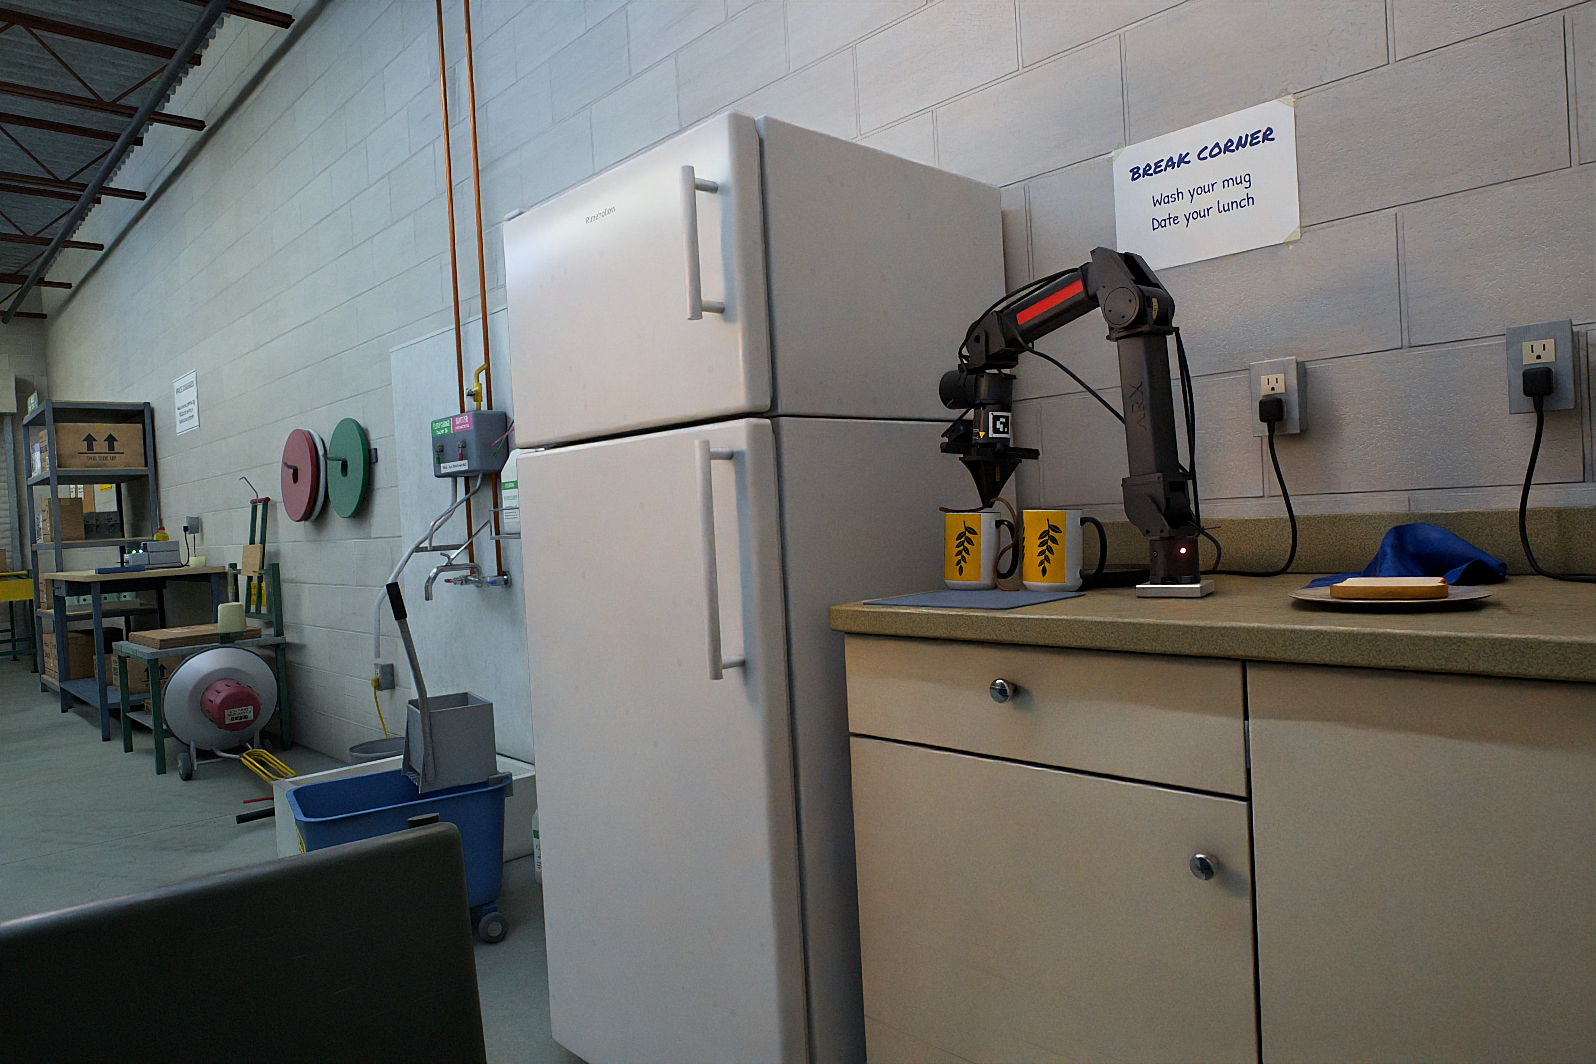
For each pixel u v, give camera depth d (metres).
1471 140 1.363
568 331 1.759
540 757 1.910
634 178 1.595
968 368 1.561
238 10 4.470
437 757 2.533
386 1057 0.629
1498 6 1.332
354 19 4.086
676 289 1.532
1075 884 1.213
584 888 1.821
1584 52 1.269
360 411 4.251
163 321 6.632
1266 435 1.529
